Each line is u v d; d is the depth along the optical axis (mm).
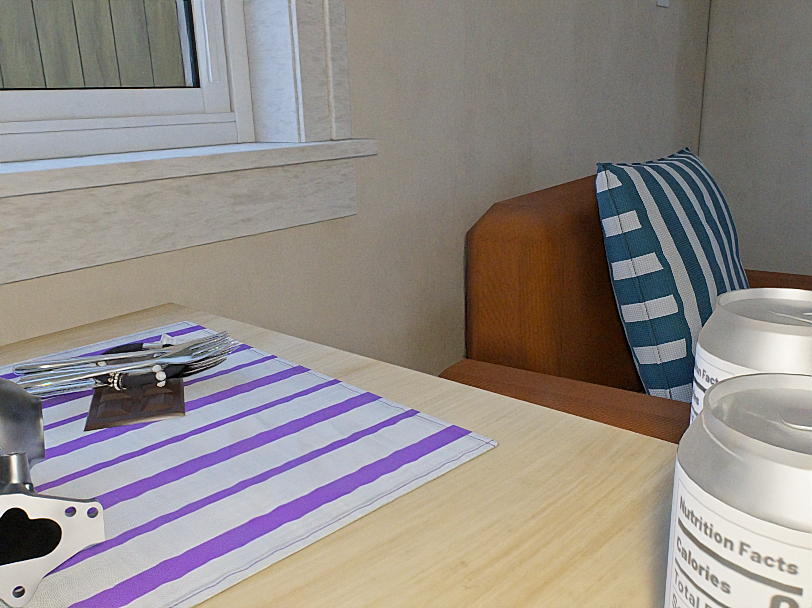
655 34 1751
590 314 1070
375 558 335
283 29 932
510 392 888
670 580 210
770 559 174
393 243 1143
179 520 369
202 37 938
